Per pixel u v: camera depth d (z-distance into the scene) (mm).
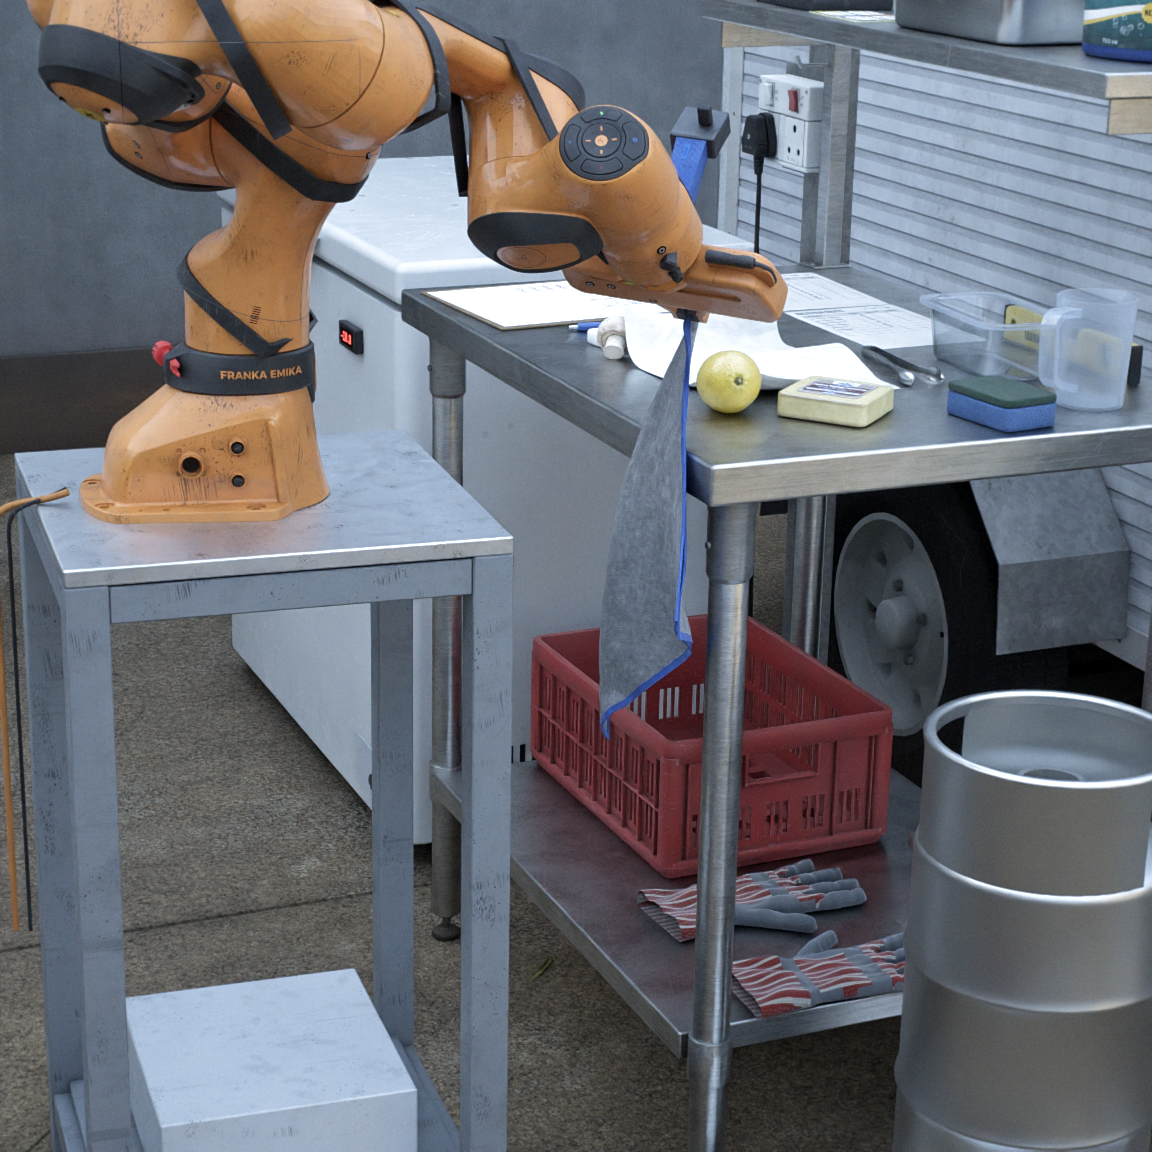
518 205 2004
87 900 2096
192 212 5448
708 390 2369
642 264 2072
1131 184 3211
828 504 3356
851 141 3205
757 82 4156
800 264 3280
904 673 3635
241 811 3573
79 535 2097
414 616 3267
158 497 2153
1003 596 3225
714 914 2392
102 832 2082
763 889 2739
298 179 2067
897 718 3632
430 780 3123
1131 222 3220
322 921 3233
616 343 2602
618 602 2367
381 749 2525
